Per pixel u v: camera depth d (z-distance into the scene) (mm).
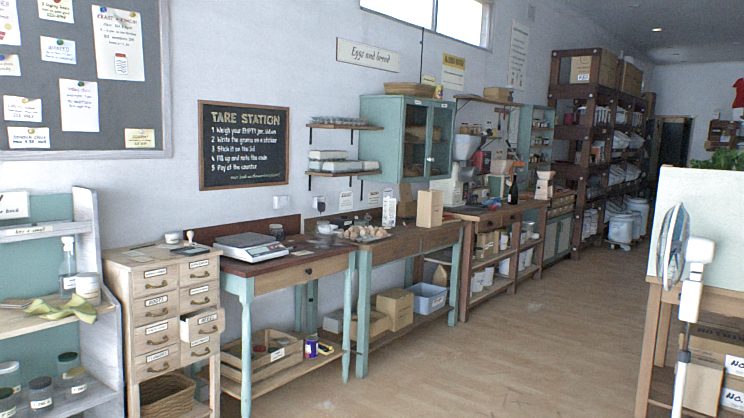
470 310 4592
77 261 2259
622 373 3479
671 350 3899
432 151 4202
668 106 11669
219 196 2842
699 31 7992
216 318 2405
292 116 3197
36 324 1876
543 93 6564
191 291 2349
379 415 2842
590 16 7224
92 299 2056
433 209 3724
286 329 3394
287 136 3155
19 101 2032
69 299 2146
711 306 2529
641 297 5183
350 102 3616
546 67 6529
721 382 2617
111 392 2147
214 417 2556
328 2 3322
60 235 2049
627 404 3076
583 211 6570
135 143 2416
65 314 1934
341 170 3274
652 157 13194
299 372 2834
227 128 2808
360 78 3670
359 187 3818
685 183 2509
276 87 3067
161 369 2232
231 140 2839
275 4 2985
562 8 6642
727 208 2420
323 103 3402
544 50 6400
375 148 3648
